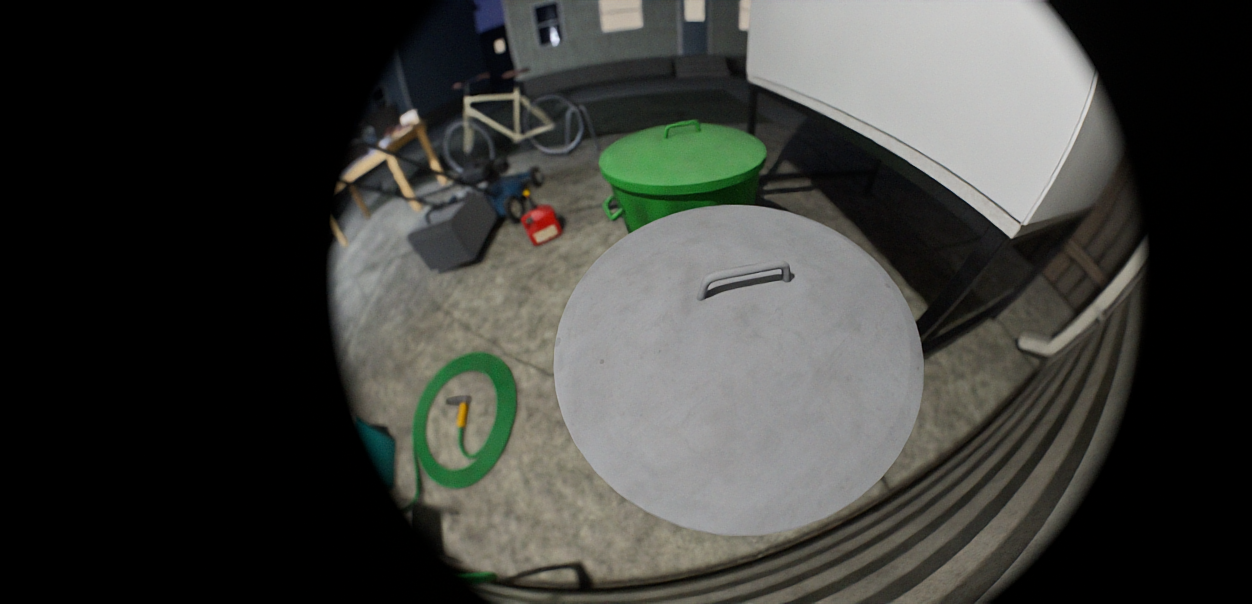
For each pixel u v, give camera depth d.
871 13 0.437
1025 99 0.236
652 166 0.638
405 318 0.946
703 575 0.510
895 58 0.436
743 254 0.384
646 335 0.296
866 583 0.232
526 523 0.525
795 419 0.243
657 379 0.264
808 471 0.216
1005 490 0.259
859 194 2.003
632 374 0.268
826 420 0.245
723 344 0.284
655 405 0.248
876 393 0.268
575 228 1.539
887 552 0.304
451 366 0.826
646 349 0.285
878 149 0.586
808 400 0.255
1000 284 1.366
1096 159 0.267
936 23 0.317
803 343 0.292
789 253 0.398
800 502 0.200
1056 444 0.243
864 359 0.292
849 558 0.353
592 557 0.503
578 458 0.706
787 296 0.333
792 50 0.774
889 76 0.469
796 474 0.214
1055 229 1.279
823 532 0.599
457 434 0.655
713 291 0.332
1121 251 0.784
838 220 1.712
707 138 0.741
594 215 1.641
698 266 0.364
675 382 0.261
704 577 0.495
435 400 0.714
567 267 1.301
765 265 0.316
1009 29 0.205
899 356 0.303
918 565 0.218
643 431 0.233
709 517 0.191
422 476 0.491
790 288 0.342
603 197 1.804
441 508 0.445
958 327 0.873
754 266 0.313
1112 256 0.862
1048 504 0.144
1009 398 0.851
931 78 0.380
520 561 0.432
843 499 0.204
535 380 0.870
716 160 0.670
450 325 0.975
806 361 0.280
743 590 0.344
